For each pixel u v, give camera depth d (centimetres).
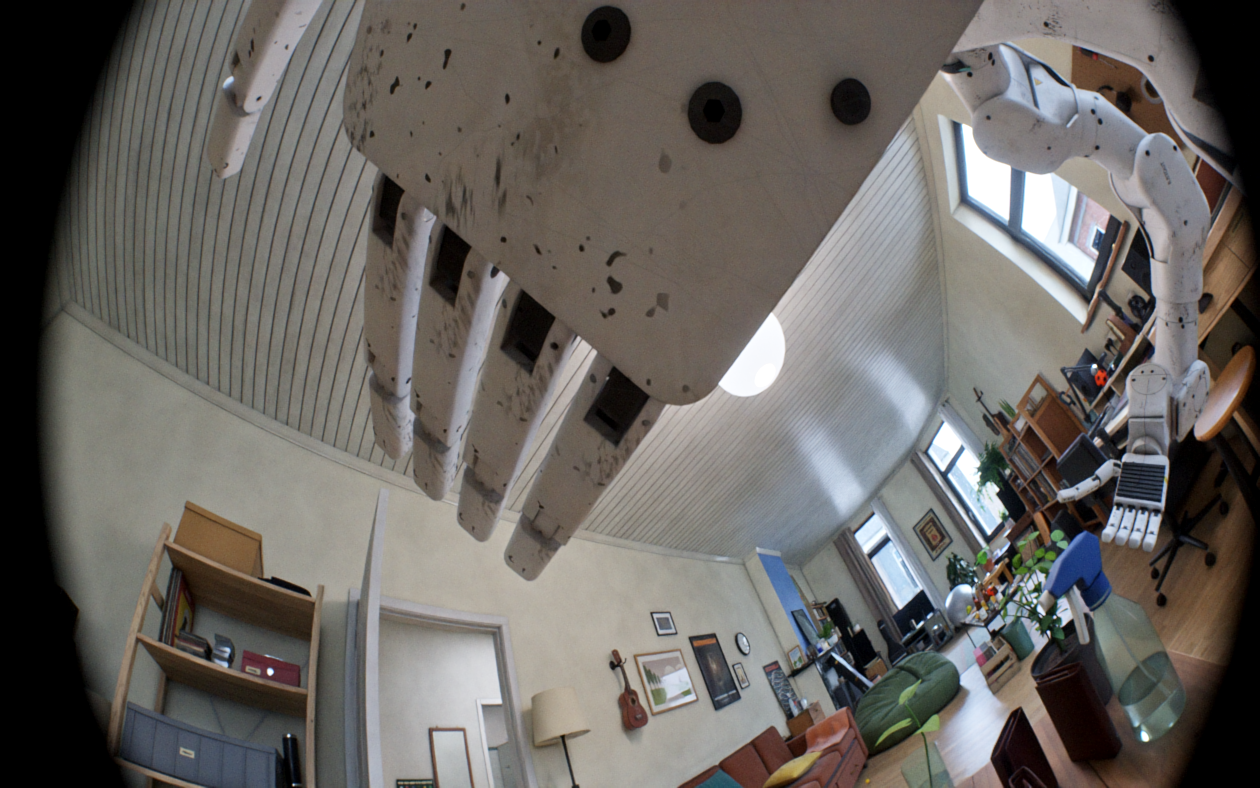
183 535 63.6
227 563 77.4
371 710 69.2
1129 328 91.4
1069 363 179.7
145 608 37.3
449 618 191.2
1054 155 25.4
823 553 706.2
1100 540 157.1
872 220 245.7
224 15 45.0
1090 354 139.1
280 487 143.5
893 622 545.0
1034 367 236.8
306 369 152.2
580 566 309.5
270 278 117.8
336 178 114.0
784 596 509.6
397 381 8.4
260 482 133.0
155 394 84.8
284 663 79.2
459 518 10.6
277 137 88.8
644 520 365.1
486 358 6.9
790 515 518.0
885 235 260.2
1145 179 14.9
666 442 305.0
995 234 210.1
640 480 322.4
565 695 182.4
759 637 439.7
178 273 82.6
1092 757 11.9
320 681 109.3
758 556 535.9
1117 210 79.1
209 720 53.3
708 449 333.5
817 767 200.2
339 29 80.3
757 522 480.5
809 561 722.3
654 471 322.3
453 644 347.3
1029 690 120.5
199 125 60.9
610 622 290.6
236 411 134.0
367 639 81.5
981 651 184.9
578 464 7.4
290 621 101.9
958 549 510.7
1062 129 22.1
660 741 236.6
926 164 226.6
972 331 329.5
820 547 711.4
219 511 103.2
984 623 208.1
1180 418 16.1
